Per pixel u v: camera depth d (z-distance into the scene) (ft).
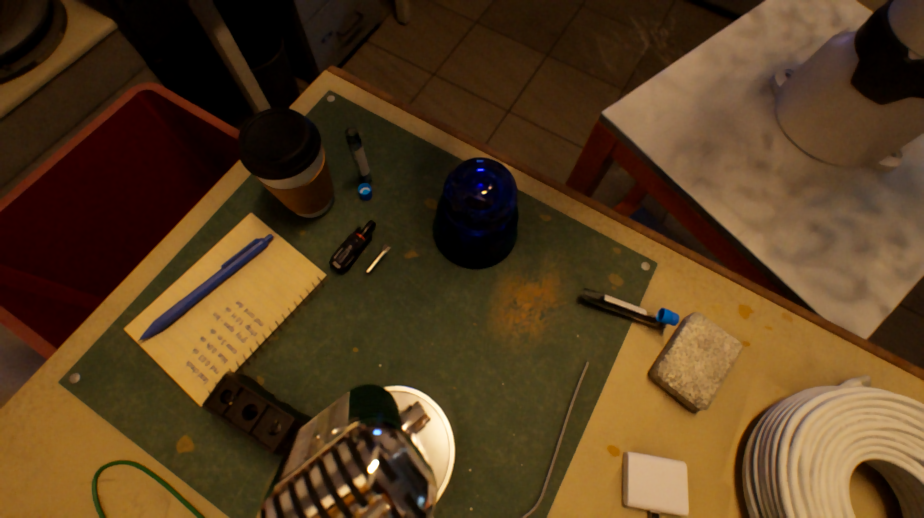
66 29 3.021
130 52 3.281
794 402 1.129
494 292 1.340
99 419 1.177
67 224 1.857
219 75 5.413
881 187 1.738
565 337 1.292
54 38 2.927
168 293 1.279
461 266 1.370
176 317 1.234
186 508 1.103
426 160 1.519
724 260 1.757
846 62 1.587
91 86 3.161
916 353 4.311
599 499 1.138
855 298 1.551
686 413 1.227
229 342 1.230
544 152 5.109
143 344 1.221
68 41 2.980
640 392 1.246
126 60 3.284
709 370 1.204
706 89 1.909
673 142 1.793
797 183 1.733
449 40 5.757
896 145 1.659
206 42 5.618
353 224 1.415
